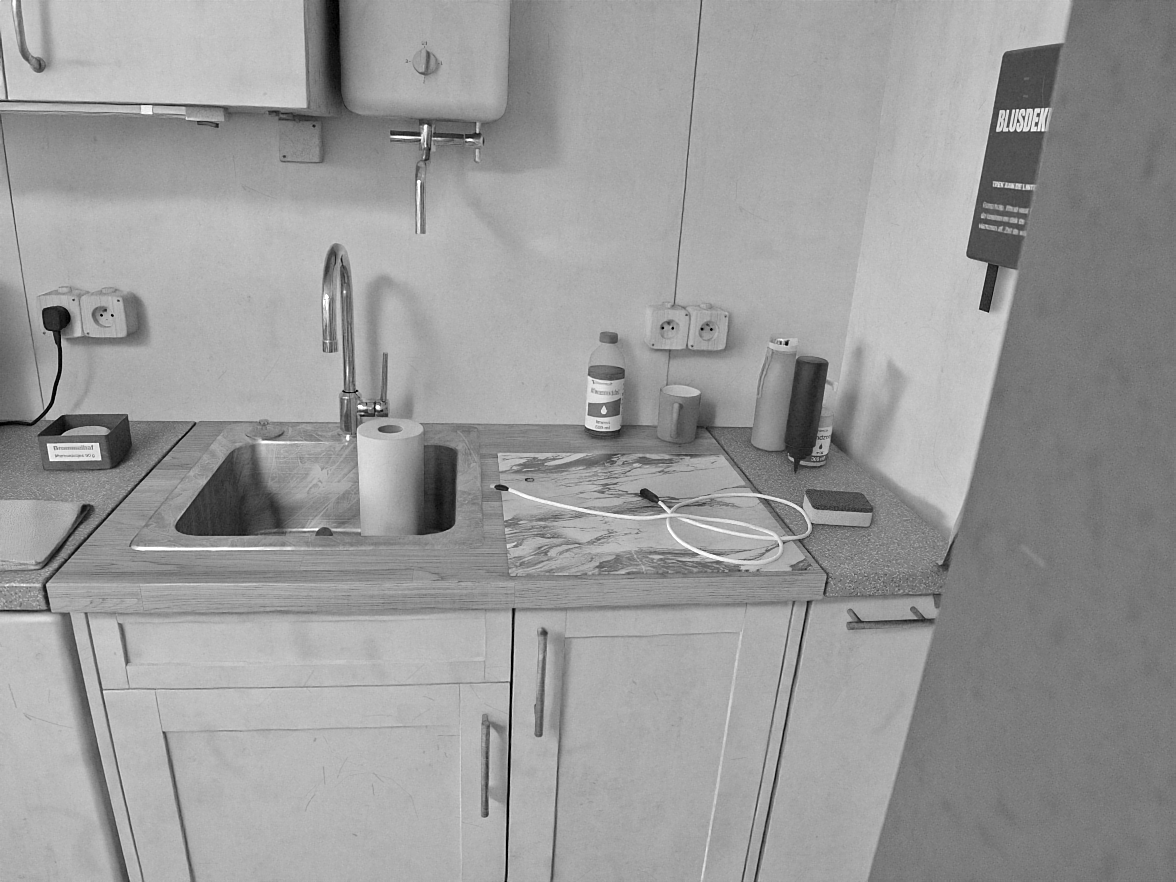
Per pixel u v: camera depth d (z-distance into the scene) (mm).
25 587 940
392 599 1009
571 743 1185
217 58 1036
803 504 1287
